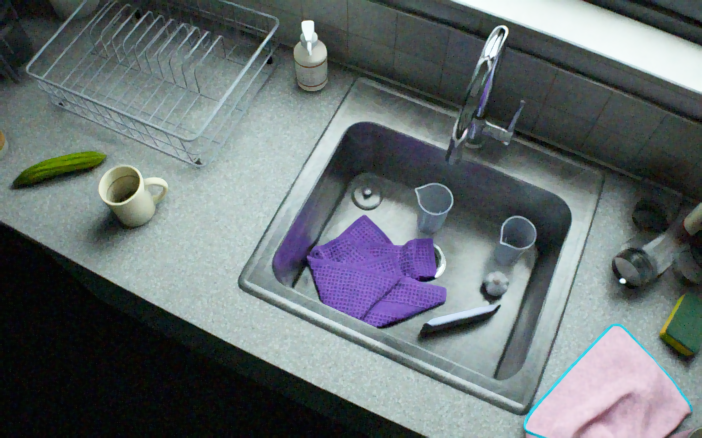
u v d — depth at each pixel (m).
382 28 1.107
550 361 0.970
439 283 1.213
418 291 1.181
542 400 0.938
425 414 0.934
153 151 1.158
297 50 1.144
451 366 0.966
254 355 0.979
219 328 0.999
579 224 1.080
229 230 1.081
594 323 0.998
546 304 1.012
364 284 1.183
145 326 1.929
